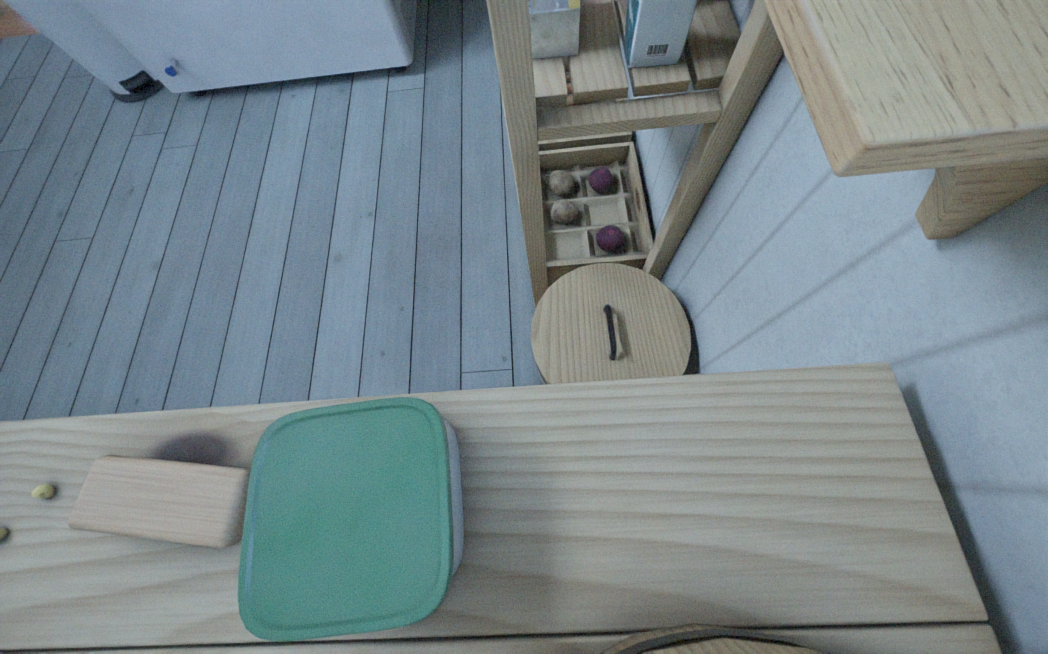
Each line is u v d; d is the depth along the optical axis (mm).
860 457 284
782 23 183
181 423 336
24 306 1367
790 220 463
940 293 294
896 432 288
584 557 277
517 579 276
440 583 226
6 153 1644
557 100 532
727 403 304
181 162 1542
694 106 521
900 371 333
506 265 1265
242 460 320
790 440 292
